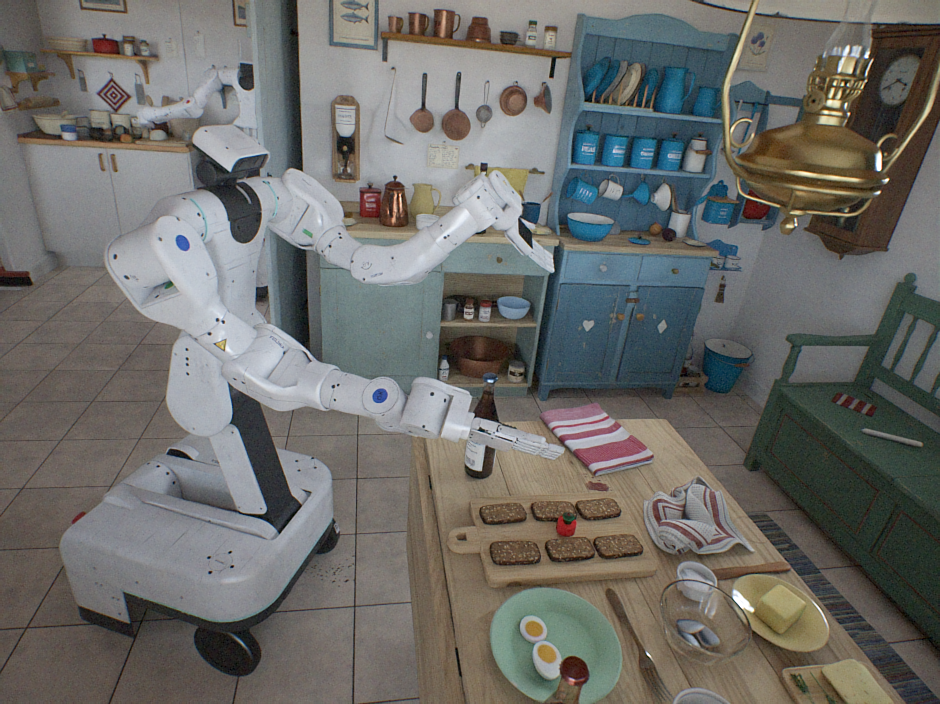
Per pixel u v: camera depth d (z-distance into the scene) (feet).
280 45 7.584
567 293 8.599
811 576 6.387
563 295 8.603
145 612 5.278
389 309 8.313
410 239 4.190
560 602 2.836
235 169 3.550
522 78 8.209
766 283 9.964
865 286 7.954
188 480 5.392
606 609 2.875
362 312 8.265
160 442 7.596
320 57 7.671
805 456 7.174
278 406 3.606
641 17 7.956
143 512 4.769
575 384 9.477
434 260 4.184
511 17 7.825
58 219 12.487
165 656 4.903
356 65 7.784
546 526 3.306
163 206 3.305
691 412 9.600
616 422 4.403
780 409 7.576
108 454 7.272
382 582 5.846
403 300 8.285
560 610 2.814
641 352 9.345
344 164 7.989
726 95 1.704
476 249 8.086
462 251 8.065
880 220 7.394
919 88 6.655
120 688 4.614
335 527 5.900
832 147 1.669
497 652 2.538
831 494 6.760
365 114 8.086
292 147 8.648
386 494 7.073
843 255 8.094
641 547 3.176
